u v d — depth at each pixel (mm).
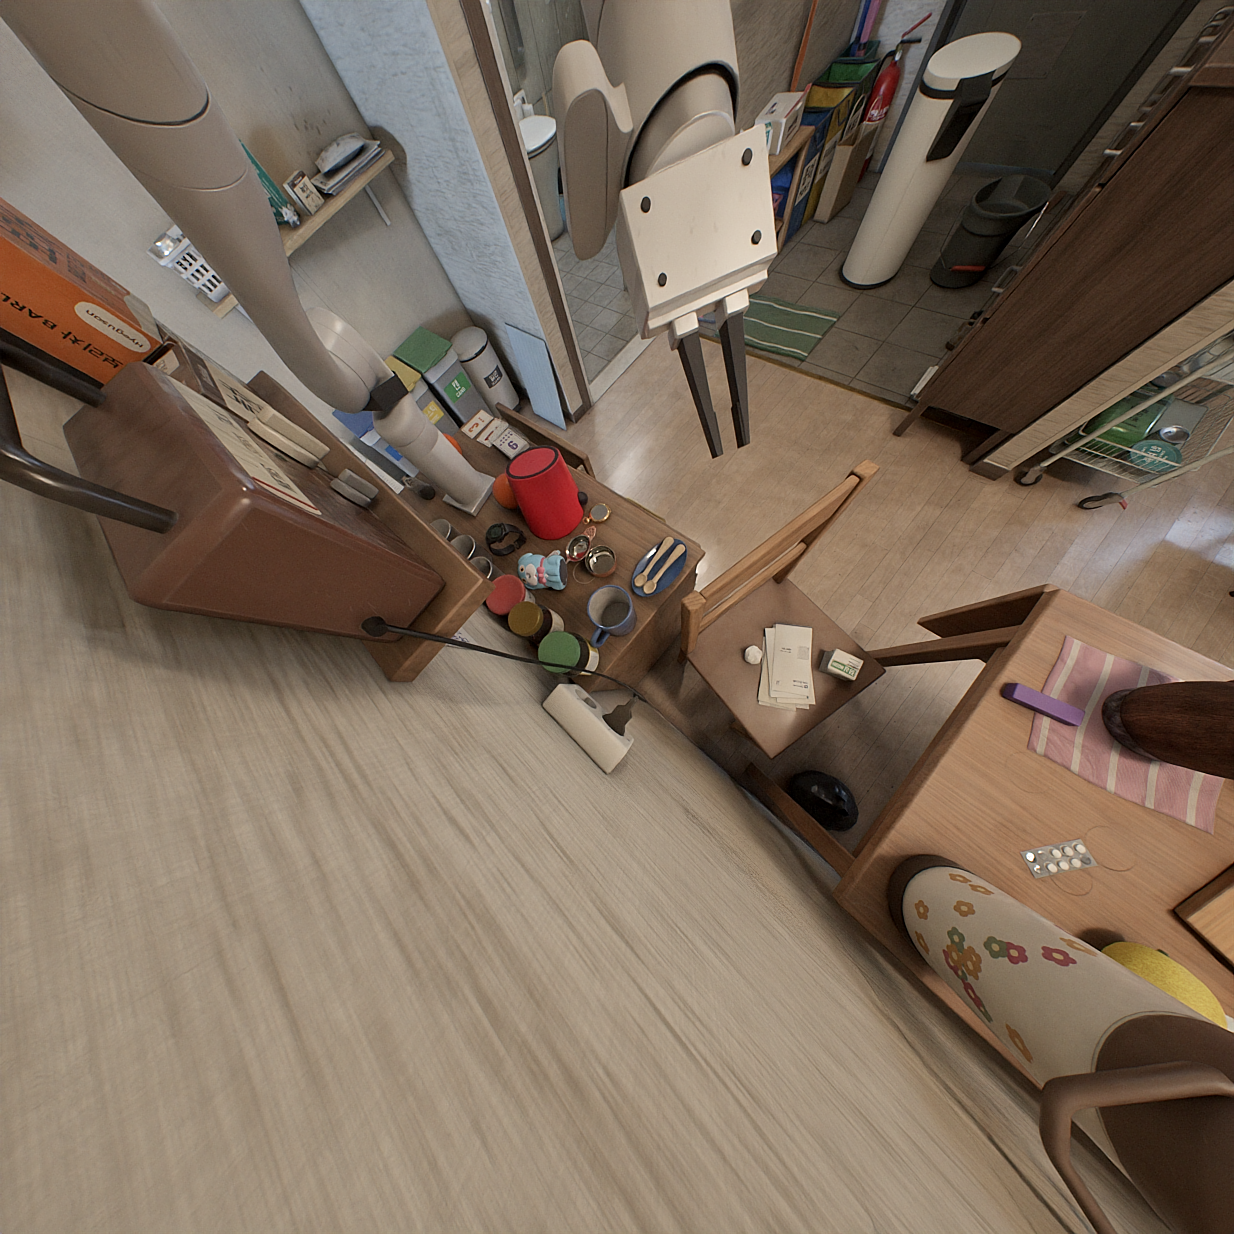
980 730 454
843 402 1443
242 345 1129
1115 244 714
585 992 116
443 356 1350
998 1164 214
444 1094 73
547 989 108
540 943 120
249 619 120
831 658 737
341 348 384
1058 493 1155
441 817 136
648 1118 97
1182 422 1016
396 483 1578
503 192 941
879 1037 249
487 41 747
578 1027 105
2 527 106
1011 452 1115
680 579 541
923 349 1432
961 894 353
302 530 116
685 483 1501
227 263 268
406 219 1240
